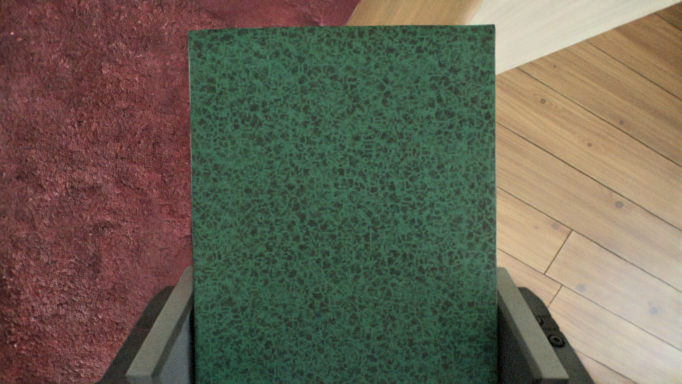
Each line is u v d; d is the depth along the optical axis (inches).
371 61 3.54
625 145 41.82
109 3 5.81
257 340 3.60
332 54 3.54
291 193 3.57
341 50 3.54
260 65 3.56
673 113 41.42
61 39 5.87
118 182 6.16
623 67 40.75
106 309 6.44
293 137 3.56
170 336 3.39
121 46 5.90
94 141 6.08
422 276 3.57
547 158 41.92
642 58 40.64
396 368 3.59
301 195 3.57
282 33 3.55
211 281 3.59
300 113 3.56
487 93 3.55
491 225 3.57
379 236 3.57
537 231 42.95
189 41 3.57
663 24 40.22
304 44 3.55
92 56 5.91
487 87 3.54
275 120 3.56
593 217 42.81
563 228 42.94
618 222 42.92
